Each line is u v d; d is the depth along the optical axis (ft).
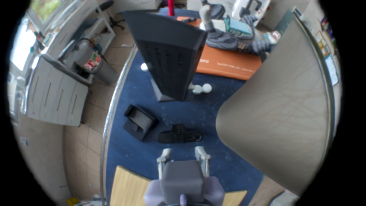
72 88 2.460
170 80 0.547
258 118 0.331
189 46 0.266
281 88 0.220
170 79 0.541
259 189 1.940
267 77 0.319
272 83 0.276
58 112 1.816
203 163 0.306
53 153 1.701
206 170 0.256
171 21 0.269
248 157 0.380
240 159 0.785
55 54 1.562
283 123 0.186
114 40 4.619
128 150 0.855
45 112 1.247
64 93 2.101
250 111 0.404
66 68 2.176
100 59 2.767
